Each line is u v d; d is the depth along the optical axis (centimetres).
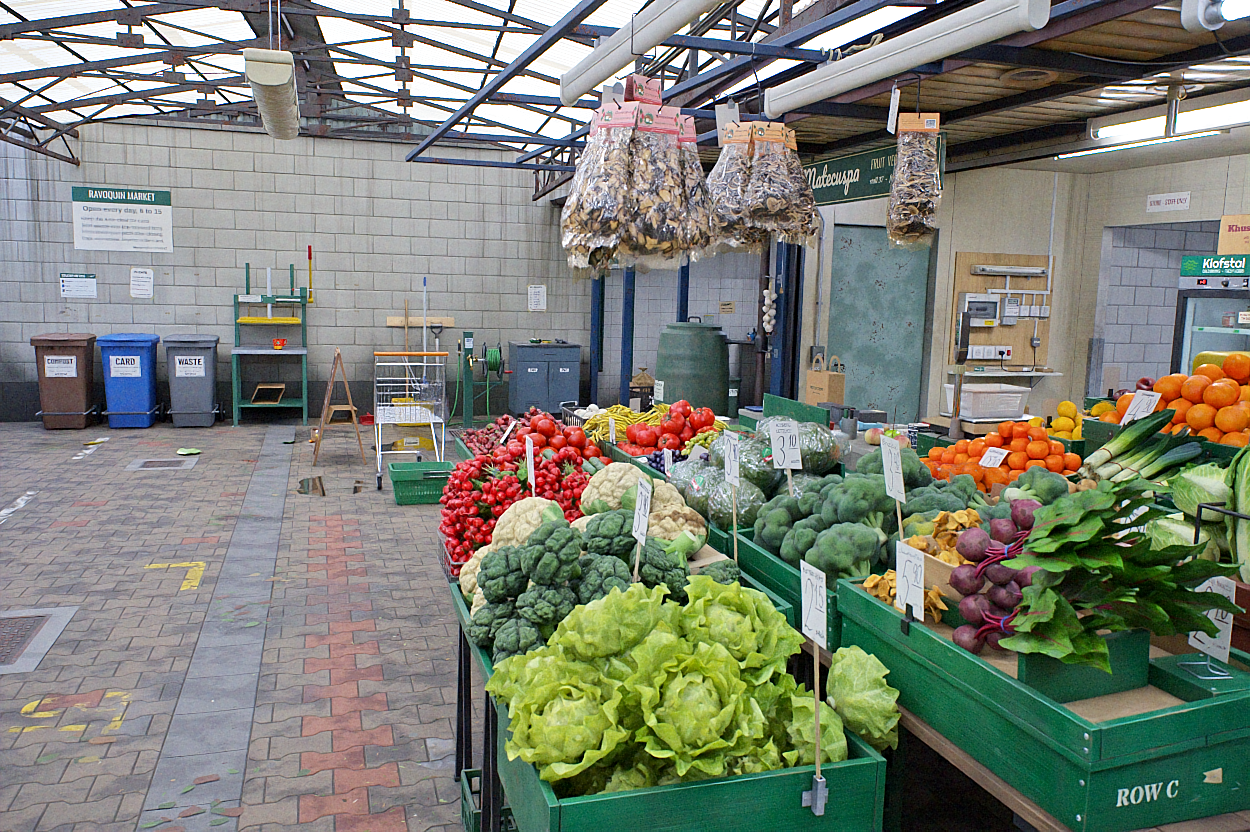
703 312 1199.3
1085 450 325.8
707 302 1199.1
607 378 1173.2
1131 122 381.1
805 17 342.1
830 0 321.7
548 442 385.3
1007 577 169.6
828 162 496.2
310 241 1051.7
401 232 1079.0
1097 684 155.1
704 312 1199.7
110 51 752.6
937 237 714.4
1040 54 296.8
